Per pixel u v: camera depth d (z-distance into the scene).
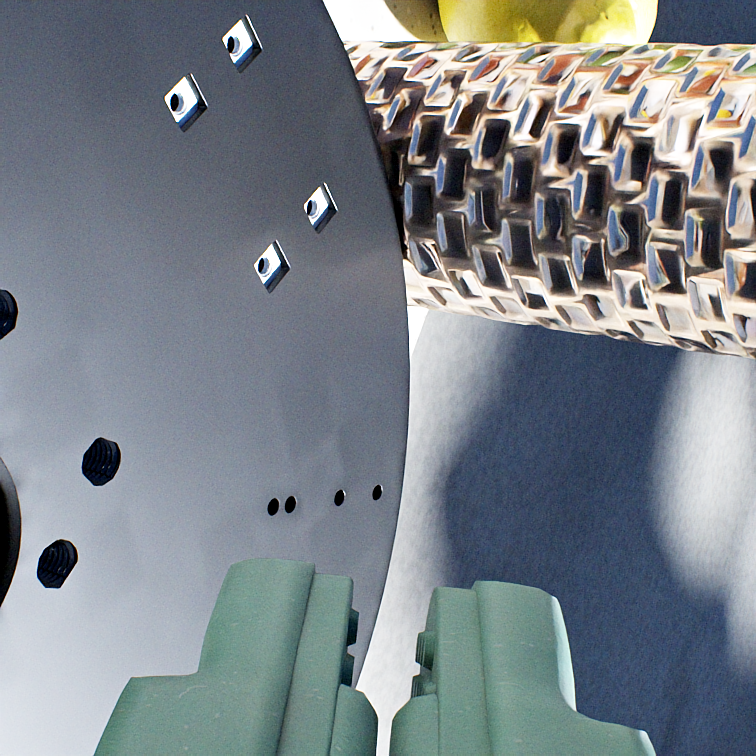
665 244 0.284
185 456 0.278
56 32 0.235
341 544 0.328
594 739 0.085
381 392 0.331
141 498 0.270
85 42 0.240
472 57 0.329
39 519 0.250
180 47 0.259
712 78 0.286
